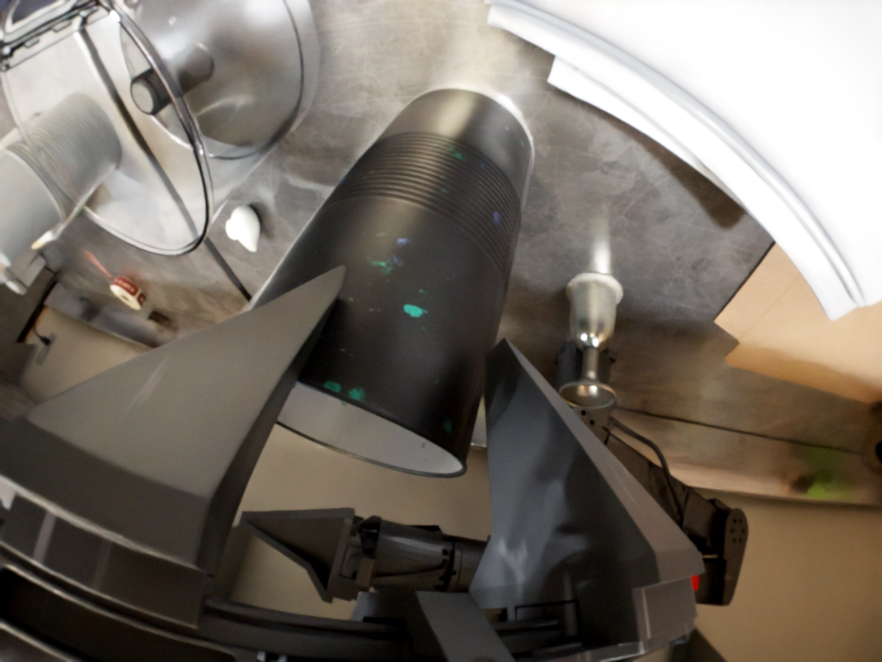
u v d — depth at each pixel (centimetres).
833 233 8.3
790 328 23.6
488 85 17.3
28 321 82.1
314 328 6.0
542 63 15.2
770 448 40.9
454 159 13.7
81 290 76.7
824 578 30.8
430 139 14.1
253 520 20.5
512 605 7.5
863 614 23.9
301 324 5.7
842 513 35.2
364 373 9.0
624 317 31.5
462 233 12.3
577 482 7.2
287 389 6.5
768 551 36.3
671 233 22.0
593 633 5.4
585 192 21.9
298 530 20.7
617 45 8.7
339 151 24.1
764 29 5.2
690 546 5.9
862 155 5.6
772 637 28.9
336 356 9.0
